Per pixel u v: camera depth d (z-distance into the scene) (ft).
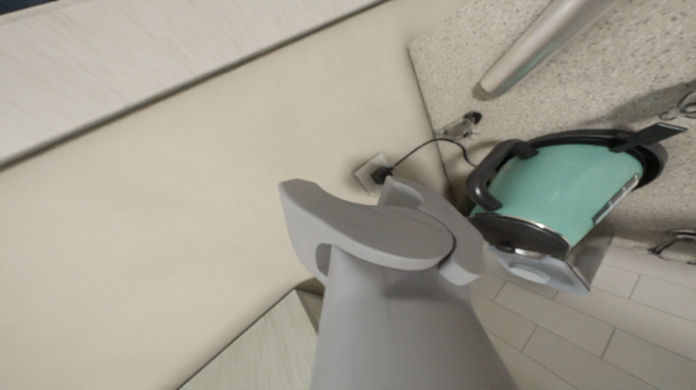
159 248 0.701
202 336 0.930
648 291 1.030
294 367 0.741
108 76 0.481
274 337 0.895
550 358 1.004
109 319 0.694
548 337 1.065
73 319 0.638
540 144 0.941
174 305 0.803
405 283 0.210
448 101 1.075
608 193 0.699
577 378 0.918
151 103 0.560
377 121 1.049
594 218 0.687
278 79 0.716
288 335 0.868
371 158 1.124
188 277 0.794
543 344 1.053
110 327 0.705
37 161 0.487
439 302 0.186
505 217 0.747
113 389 0.789
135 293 0.710
